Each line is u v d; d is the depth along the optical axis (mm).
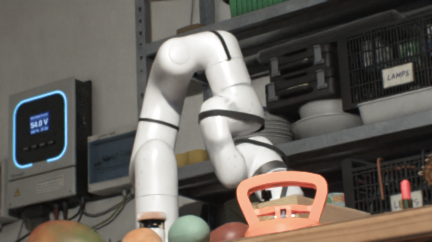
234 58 2048
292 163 2960
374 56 2788
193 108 3543
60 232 1660
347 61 2823
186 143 3529
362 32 2817
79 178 3651
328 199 2774
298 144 2817
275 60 2953
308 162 3043
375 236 1273
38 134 3753
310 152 2921
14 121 3834
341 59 2835
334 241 1302
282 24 3061
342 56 2835
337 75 2860
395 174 2690
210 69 2051
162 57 2026
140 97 3151
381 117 2716
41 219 3822
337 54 2902
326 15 2986
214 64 2045
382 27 2786
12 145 3817
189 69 2031
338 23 3102
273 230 1408
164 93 2117
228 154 1983
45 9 4032
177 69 2022
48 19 4012
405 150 2906
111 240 3622
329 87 2832
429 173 1483
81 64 3869
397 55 3022
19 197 3744
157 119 2118
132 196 3611
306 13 3018
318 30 3139
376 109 2726
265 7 2994
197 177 3117
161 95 2121
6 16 4145
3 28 4141
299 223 1411
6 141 4004
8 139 3835
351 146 2855
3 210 3821
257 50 3248
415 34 2894
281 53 2967
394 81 2736
